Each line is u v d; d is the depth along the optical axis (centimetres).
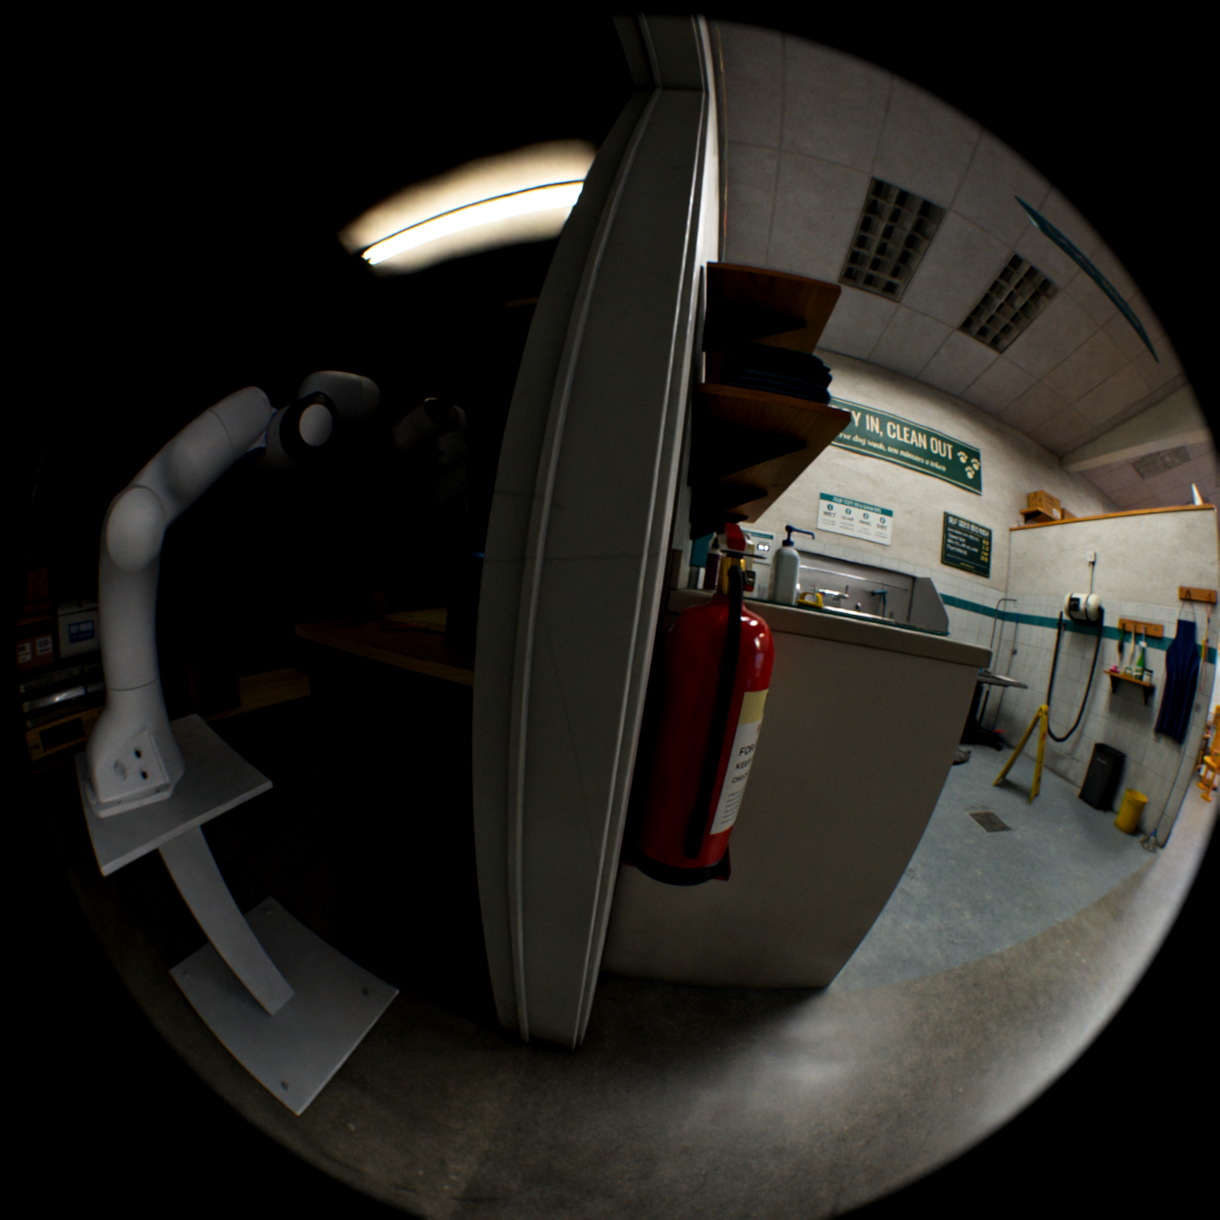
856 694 55.4
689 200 27.1
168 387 115.8
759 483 106.7
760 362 57.9
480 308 215.6
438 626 87.6
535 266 170.5
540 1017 45.0
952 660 51.3
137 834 11.8
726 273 54.9
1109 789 94.3
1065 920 42.6
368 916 67.5
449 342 262.9
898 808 55.8
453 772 61.8
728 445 72.3
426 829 65.1
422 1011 46.6
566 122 54.7
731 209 154.2
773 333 66.9
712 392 58.0
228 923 25.7
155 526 17.8
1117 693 112.4
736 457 72.4
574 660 35.6
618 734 35.8
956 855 108.6
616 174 26.3
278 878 63.4
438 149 56.8
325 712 66.9
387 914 70.9
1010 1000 29.0
